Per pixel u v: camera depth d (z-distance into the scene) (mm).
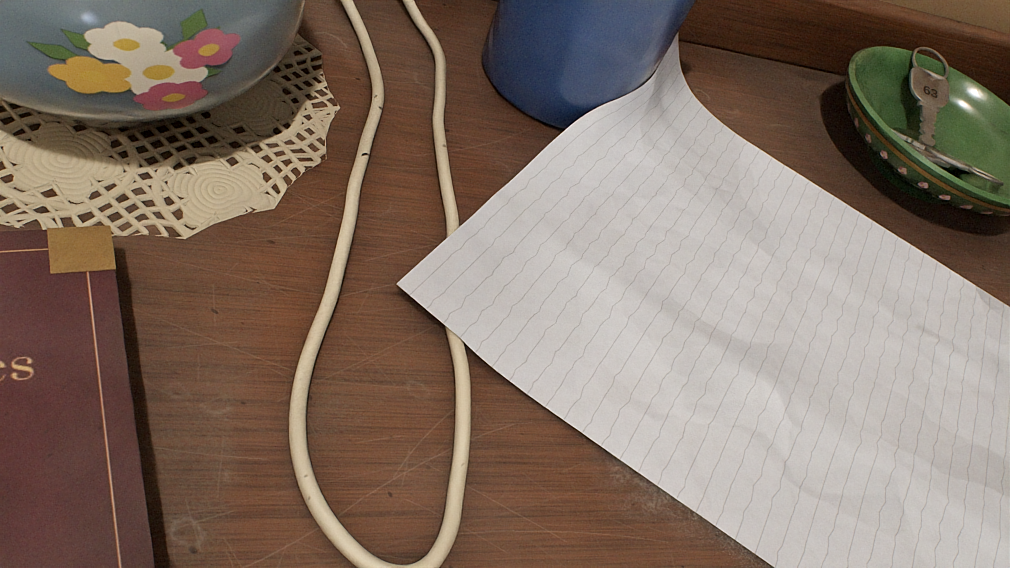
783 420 298
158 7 225
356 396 250
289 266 273
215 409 232
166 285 253
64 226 255
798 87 472
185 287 255
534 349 283
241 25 245
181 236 267
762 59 480
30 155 266
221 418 231
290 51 342
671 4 326
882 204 420
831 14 462
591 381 282
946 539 287
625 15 324
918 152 422
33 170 263
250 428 232
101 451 199
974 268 410
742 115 432
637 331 304
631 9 322
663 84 389
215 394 235
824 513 277
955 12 533
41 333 213
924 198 434
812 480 285
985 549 290
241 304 257
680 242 347
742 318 327
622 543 247
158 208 269
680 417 284
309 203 294
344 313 268
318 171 305
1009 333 382
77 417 202
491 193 329
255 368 245
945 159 430
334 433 240
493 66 368
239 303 257
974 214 444
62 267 227
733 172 393
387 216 302
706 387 296
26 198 255
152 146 285
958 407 335
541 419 266
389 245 293
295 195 294
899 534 282
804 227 383
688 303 323
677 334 308
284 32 268
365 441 241
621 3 320
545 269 310
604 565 241
